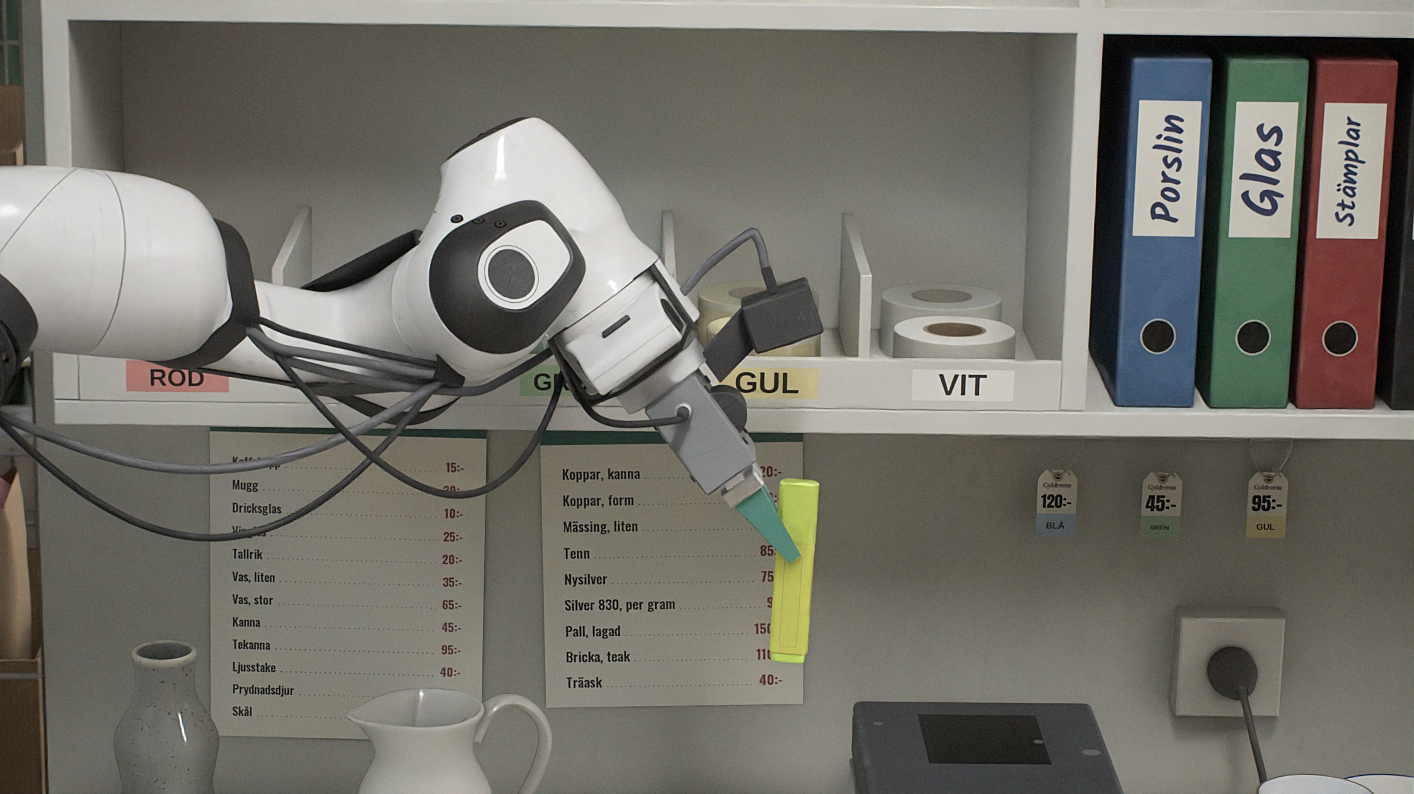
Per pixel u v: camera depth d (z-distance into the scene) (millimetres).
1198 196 2321
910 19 2275
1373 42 2411
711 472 2185
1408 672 2657
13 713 4513
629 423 2140
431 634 2635
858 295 2358
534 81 2519
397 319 2131
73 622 2630
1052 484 2580
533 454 2601
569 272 2132
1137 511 2620
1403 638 2650
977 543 2625
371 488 2603
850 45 2515
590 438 2595
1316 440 2602
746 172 2539
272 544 2614
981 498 2615
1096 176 2484
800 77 2521
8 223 1933
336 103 2521
